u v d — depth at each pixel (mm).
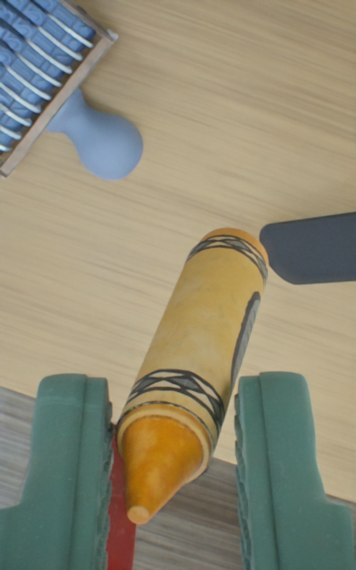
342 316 566
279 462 185
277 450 188
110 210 553
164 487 189
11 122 522
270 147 547
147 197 552
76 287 561
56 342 567
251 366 571
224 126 544
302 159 548
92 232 555
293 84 540
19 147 526
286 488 179
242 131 545
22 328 565
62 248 557
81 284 561
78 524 174
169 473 190
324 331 567
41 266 558
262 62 538
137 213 553
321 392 574
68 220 554
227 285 230
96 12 532
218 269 233
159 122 544
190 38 535
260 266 243
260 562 167
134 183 550
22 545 169
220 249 240
